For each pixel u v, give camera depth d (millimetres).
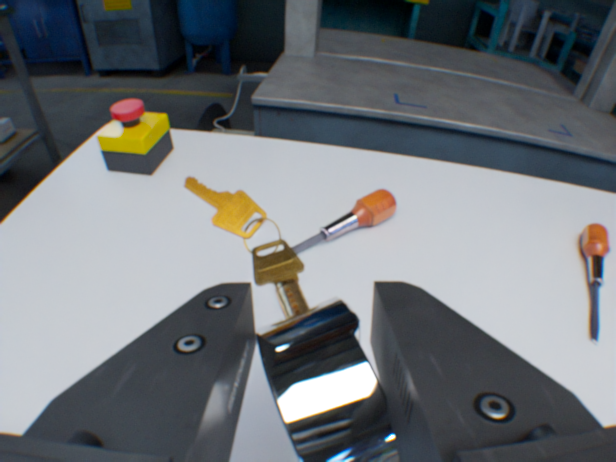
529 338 276
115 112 363
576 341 274
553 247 365
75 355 233
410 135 588
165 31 2567
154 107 2278
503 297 308
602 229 348
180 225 347
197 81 2670
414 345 79
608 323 289
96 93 2454
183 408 59
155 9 2339
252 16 2823
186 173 414
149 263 307
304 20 683
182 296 284
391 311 94
